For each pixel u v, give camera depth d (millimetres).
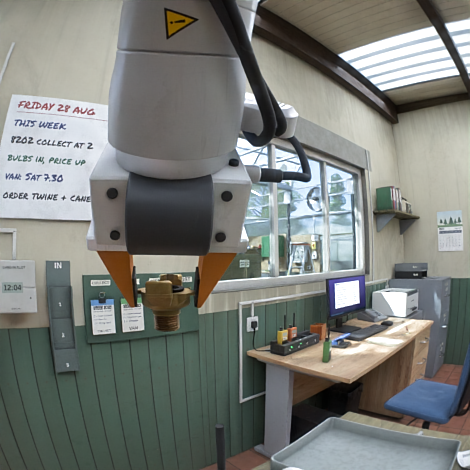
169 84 123
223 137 152
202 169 161
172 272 1519
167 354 1485
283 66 2138
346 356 1581
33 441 988
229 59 128
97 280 1268
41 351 1095
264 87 140
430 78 2578
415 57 2271
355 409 2064
